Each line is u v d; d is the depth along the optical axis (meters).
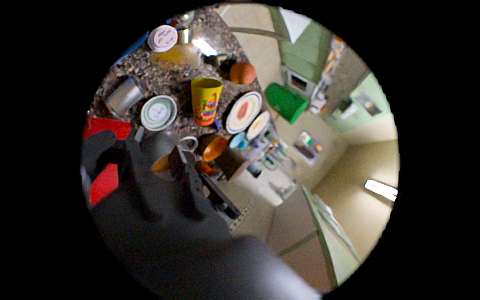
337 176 2.513
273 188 1.320
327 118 2.425
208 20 0.106
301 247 0.282
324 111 2.720
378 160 1.119
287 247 0.346
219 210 0.091
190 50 0.154
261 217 0.679
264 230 0.583
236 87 0.362
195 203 0.053
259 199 0.868
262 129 0.948
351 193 1.527
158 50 0.077
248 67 0.242
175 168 0.103
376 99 0.624
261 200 0.875
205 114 0.279
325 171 3.359
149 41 0.056
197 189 0.073
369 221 0.720
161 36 0.057
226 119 0.476
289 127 3.805
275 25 0.728
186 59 0.168
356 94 0.954
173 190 0.059
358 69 0.672
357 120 1.375
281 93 1.867
